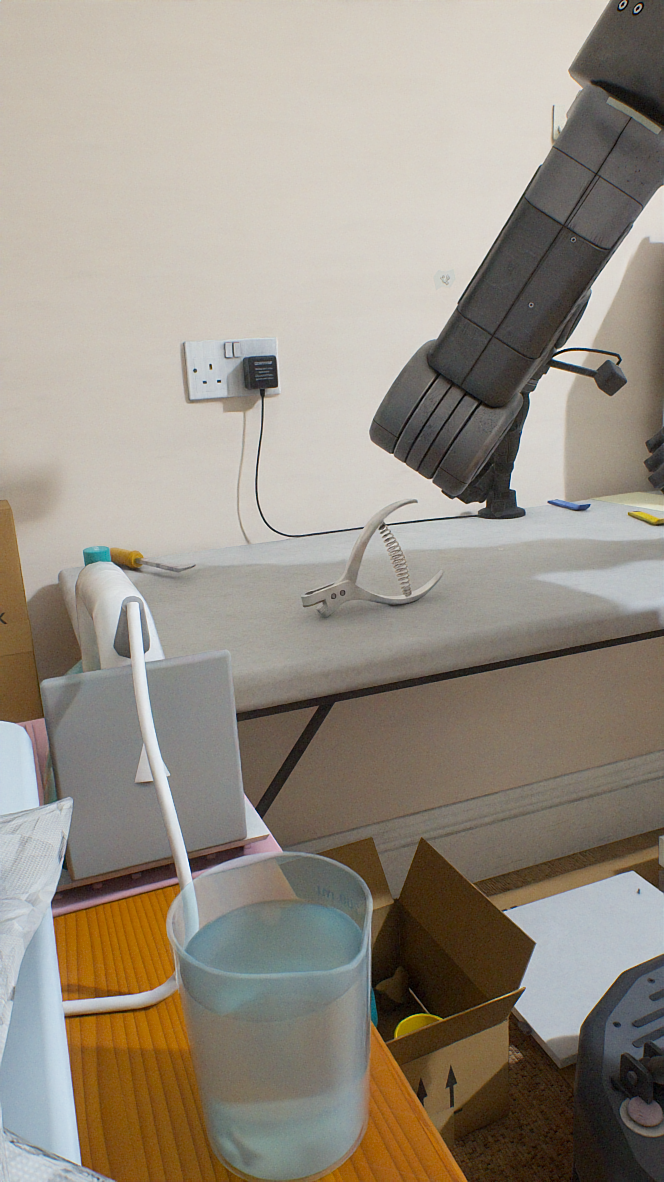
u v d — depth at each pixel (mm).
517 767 1699
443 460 658
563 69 1419
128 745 415
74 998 373
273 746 1499
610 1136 850
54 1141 176
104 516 1313
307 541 1359
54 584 1308
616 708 1757
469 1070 1119
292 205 1312
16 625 1170
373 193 1352
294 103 1281
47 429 1257
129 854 427
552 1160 1103
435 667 850
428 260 1408
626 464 1635
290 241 1322
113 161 1212
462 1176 290
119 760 415
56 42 1156
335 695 862
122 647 411
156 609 1020
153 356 1288
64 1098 188
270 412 1369
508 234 602
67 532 1298
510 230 600
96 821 417
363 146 1331
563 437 1572
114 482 1307
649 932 1460
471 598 983
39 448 1259
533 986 1353
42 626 1315
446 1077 1105
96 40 1172
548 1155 1111
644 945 1429
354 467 1440
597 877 1675
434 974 1315
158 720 417
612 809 1783
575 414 1571
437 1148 294
